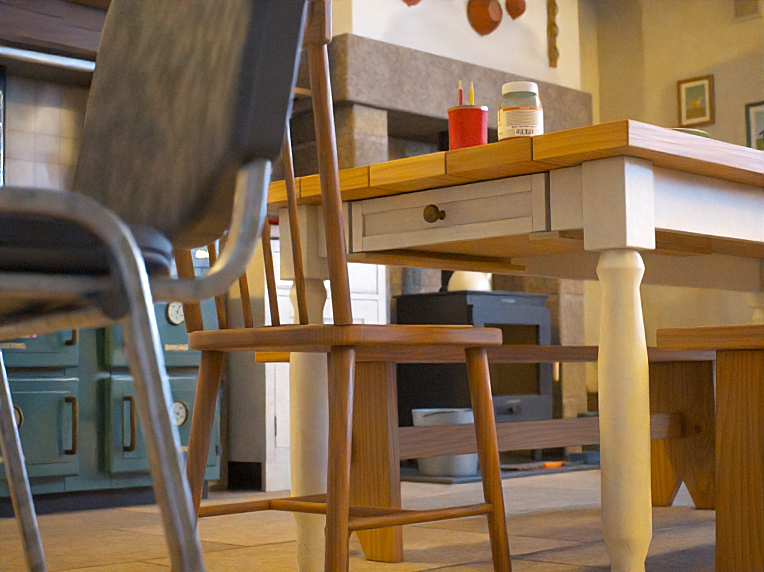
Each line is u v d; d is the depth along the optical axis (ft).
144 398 2.732
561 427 10.762
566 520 11.189
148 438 2.761
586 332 22.267
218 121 3.130
